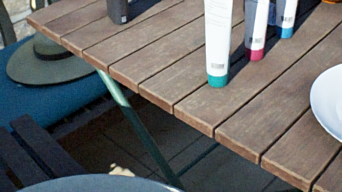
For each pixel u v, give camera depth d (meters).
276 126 0.521
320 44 0.681
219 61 0.574
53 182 0.560
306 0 0.829
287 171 0.455
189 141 1.541
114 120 1.289
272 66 0.637
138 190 0.553
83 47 0.727
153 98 0.606
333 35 0.703
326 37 0.699
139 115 1.690
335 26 0.733
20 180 0.810
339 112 0.521
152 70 0.652
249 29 0.629
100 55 0.701
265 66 0.638
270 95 0.576
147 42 0.727
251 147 0.493
